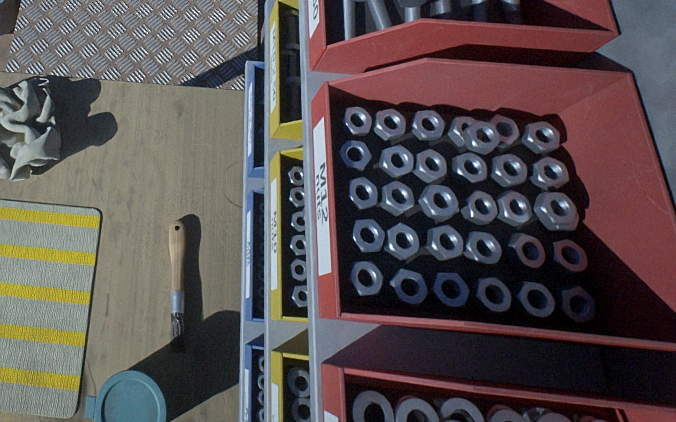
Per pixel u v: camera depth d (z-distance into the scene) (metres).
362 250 0.355
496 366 0.353
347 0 0.438
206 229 0.968
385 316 0.314
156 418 0.774
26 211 0.987
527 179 0.384
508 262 0.361
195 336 0.896
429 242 0.359
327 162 0.374
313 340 0.363
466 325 0.285
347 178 0.388
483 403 0.333
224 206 0.984
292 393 0.484
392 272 0.360
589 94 0.370
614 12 0.365
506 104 0.397
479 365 0.354
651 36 0.335
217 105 1.068
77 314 0.912
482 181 0.384
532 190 0.381
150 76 1.705
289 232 0.539
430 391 0.345
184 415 0.849
